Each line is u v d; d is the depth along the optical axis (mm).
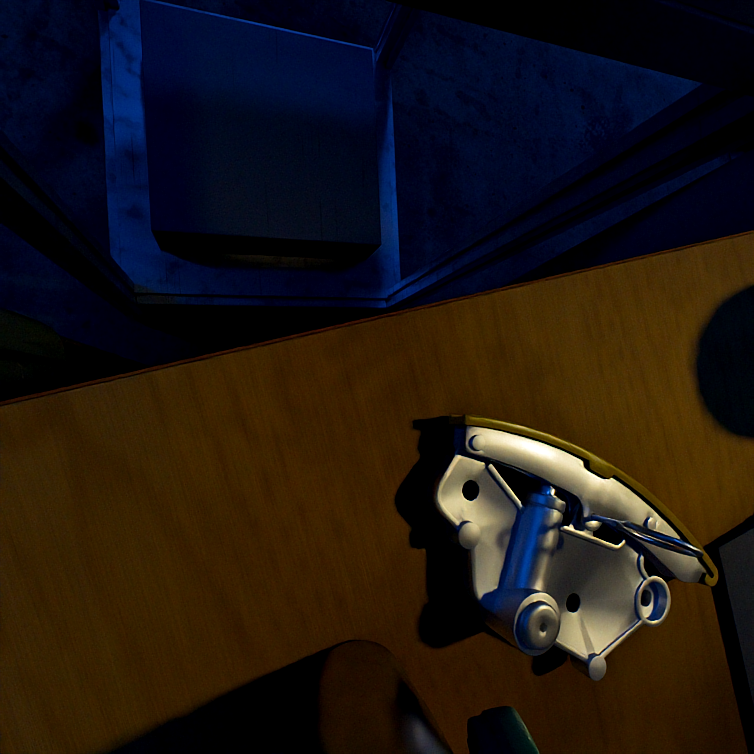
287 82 757
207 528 104
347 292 893
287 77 757
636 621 137
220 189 720
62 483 95
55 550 94
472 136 1166
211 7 955
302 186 764
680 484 155
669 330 154
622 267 148
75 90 870
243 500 107
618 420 146
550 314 138
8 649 91
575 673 139
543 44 1246
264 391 109
